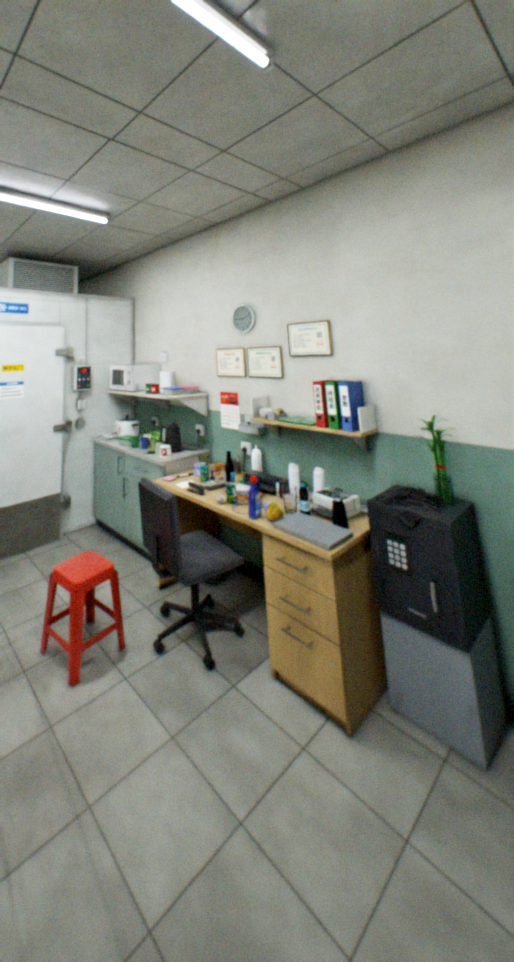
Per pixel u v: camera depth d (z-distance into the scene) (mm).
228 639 2197
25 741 1639
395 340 2178
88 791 1443
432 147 2112
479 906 1117
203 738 1631
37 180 2519
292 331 2708
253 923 1096
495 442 1793
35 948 1061
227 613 2419
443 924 1084
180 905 1136
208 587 2697
